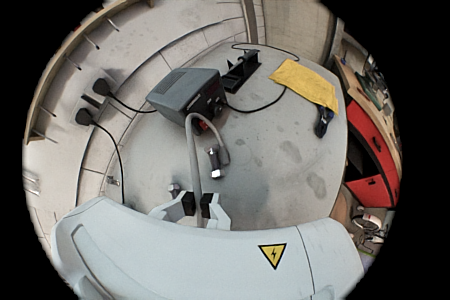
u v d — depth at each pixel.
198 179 0.090
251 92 0.222
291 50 0.513
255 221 0.154
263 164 0.176
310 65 0.194
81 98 0.095
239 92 0.231
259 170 0.175
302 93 0.179
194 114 0.150
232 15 0.228
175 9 0.099
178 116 0.166
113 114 0.242
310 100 0.168
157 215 0.064
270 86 0.213
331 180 0.123
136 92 0.269
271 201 0.156
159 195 0.217
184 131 0.241
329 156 0.135
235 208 0.170
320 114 0.149
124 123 0.295
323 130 0.139
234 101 0.227
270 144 0.180
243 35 0.400
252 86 0.226
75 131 0.130
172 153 0.234
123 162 0.291
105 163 0.288
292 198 0.145
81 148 0.168
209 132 0.222
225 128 0.214
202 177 0.200
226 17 0.231
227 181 0.186
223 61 0.294
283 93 0.194
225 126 0.215
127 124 0.308
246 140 0.195
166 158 0.236
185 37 0.239
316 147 0.149
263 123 0.194
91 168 0.235
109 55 0.103
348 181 0.472
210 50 0.365
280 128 0.182
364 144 0.183
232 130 0.208
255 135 0.193
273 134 0.183
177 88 0.157
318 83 0.167
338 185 0.113
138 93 0.278
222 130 0.215
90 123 0.142
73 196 0.157
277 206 0.150
